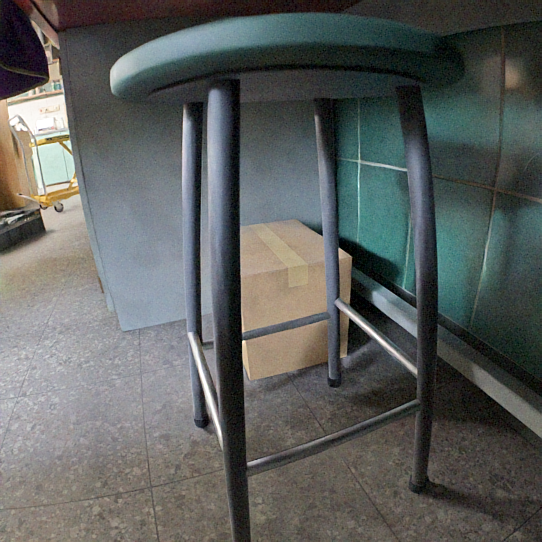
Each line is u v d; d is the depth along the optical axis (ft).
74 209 8.519
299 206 3.027
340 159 2.956
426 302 1.033
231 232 0.753
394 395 2.026
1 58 1.380
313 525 1.299
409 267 2.373
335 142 2.963
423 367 1.128
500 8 1.103
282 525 1.309
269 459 1.016
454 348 1.726
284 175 2.871
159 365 2.434
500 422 1.689
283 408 2.006
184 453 1.706
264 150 2.729
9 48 1.421
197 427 1.883
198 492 1.479
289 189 2.934
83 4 1.537
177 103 1.076
